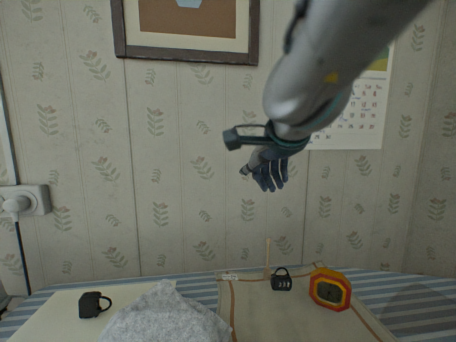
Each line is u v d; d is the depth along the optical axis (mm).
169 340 279
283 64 182
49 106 488
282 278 451
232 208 598
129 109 514
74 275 565
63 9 460
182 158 553
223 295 440
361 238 682
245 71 539
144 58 488
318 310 399
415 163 663
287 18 532
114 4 457
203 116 543
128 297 434
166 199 566
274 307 407
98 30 476
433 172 622
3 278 539
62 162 513
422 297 435
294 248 652
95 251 562
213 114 546
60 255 550
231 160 574
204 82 529
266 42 534
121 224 560
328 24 115
